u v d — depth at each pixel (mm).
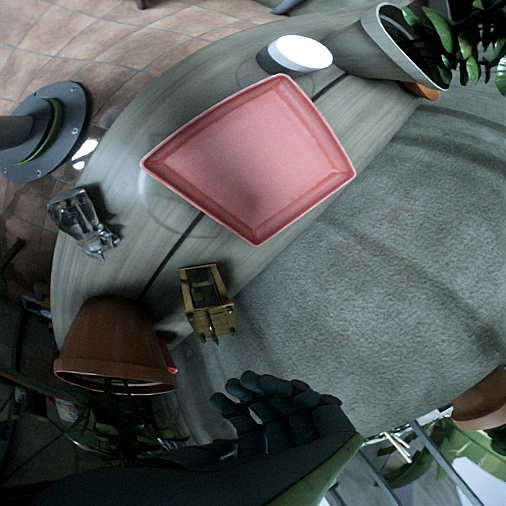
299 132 194
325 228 289
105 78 334
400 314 160
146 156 148
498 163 92
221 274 309
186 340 421
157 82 120
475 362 61
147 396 436
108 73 319
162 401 366
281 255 332
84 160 540
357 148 237
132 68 349
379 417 93
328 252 266
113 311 232
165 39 259
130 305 266
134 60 315
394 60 61
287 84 140
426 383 91
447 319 119
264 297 314
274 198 242
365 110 198
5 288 625
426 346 121
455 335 103
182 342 430
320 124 179
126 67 333
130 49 246
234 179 211
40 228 605
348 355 175
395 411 87
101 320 206
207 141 174
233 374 271
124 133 147
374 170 261
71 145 450
